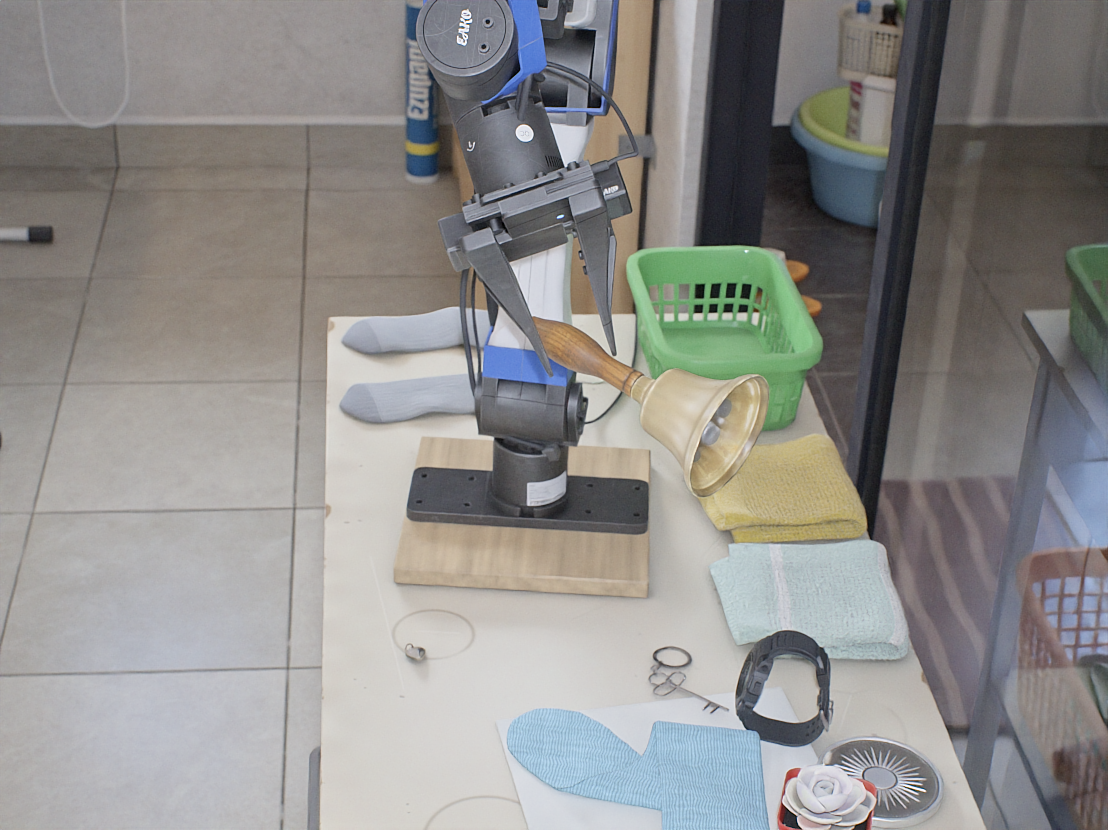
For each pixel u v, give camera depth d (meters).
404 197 4.060
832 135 3.923
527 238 1.205
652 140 3.347
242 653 2.732
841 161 3.900
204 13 3.996
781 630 1.390
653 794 1.340
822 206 4.063
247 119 4.118
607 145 3.364
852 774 1.374
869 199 3.961
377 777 1.363
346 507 1.653
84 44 4.007
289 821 2.445
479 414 1.561
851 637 1.486
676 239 3.125
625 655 1.492
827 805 1.256
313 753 1.481
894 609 1.517
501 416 1.538
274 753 2.554
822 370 3.492
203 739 2.573
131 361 3.428
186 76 4.061
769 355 1.733
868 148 3.879
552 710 1.425
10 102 4.056
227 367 3.422
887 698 1.459
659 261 1.909
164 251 3.803
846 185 3.966
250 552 2.943
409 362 1.871
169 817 2.443
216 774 2.515
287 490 3.092
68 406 3.288
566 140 1.461
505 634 1.509
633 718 1.425
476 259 1.159
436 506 1.612
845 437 3.296
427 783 1.360
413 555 1.568
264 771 2.523
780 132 4.236
